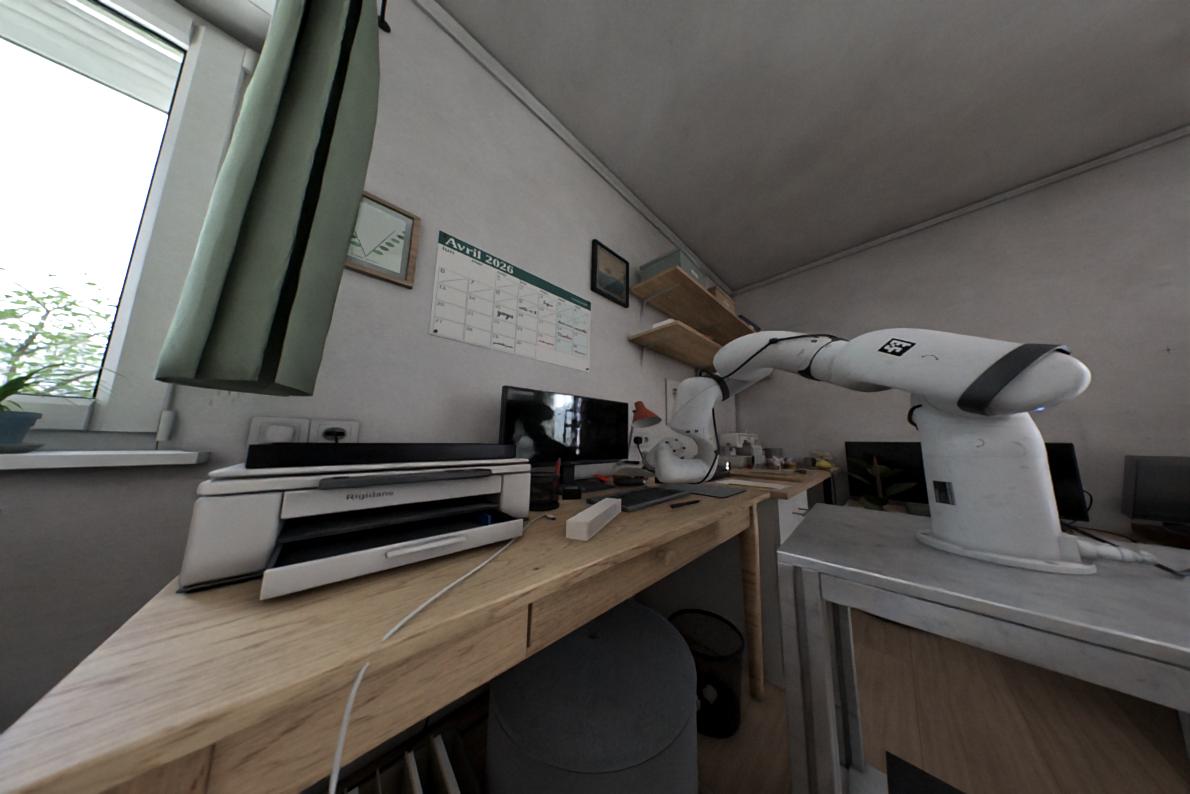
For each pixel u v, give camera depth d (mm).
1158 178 1173
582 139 1205
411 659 241
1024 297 1376
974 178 1362
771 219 1625
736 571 924
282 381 412
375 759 616
